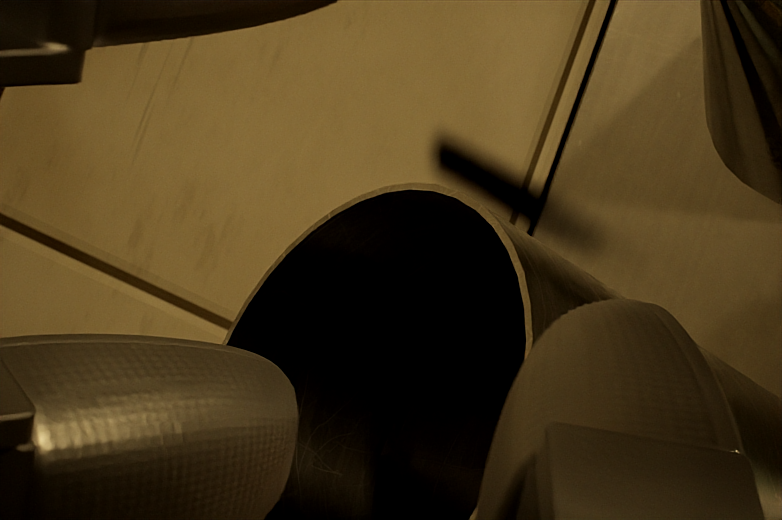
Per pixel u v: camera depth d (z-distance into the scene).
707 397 0.148
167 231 0.632
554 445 0.136
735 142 0.634
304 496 0.586
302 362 0.587
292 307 0.579
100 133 0.613
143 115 0.622
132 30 0.165
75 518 0.185
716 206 0.658
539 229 0.711
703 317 0.644
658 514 0.131
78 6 0.162
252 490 0.199
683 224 0.665
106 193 0.616
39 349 0.191
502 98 0.713
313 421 0.592
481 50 0.705
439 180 0.699
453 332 0.602
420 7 0.686
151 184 0.626
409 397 0.609
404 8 0.681
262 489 0.201
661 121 0.689
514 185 0.721
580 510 0.130
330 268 0.575
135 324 0.628
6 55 0.161
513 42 0.713
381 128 0.680
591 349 0.154
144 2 0.164
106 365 0.192
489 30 0.706
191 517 0.194
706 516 0.132
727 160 0.647
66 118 0.605
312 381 0.590
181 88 0.629
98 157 0.613
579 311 0.163
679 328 0.160
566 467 0.134
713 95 0.635
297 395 0.588
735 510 0.134
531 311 0.494
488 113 0.709
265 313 0.576
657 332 0.157
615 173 0.695
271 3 0.172
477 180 0.709
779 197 0.630
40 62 0.163
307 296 0.579
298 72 0.657
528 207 0.726
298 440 0.589
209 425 0.193
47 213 0.604
